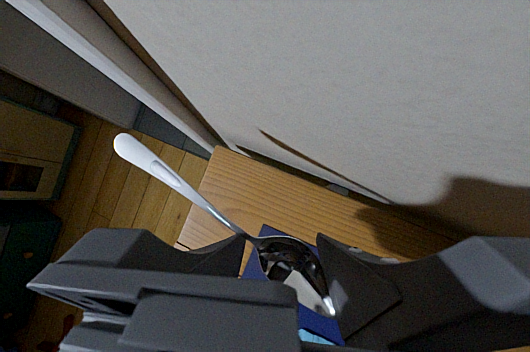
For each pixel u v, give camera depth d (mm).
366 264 67
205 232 275
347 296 84
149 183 1179
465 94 61
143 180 1188
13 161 1019
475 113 66
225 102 151
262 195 258
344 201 238
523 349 202
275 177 255
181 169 1136
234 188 266
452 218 192
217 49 92
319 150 165
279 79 94
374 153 127
